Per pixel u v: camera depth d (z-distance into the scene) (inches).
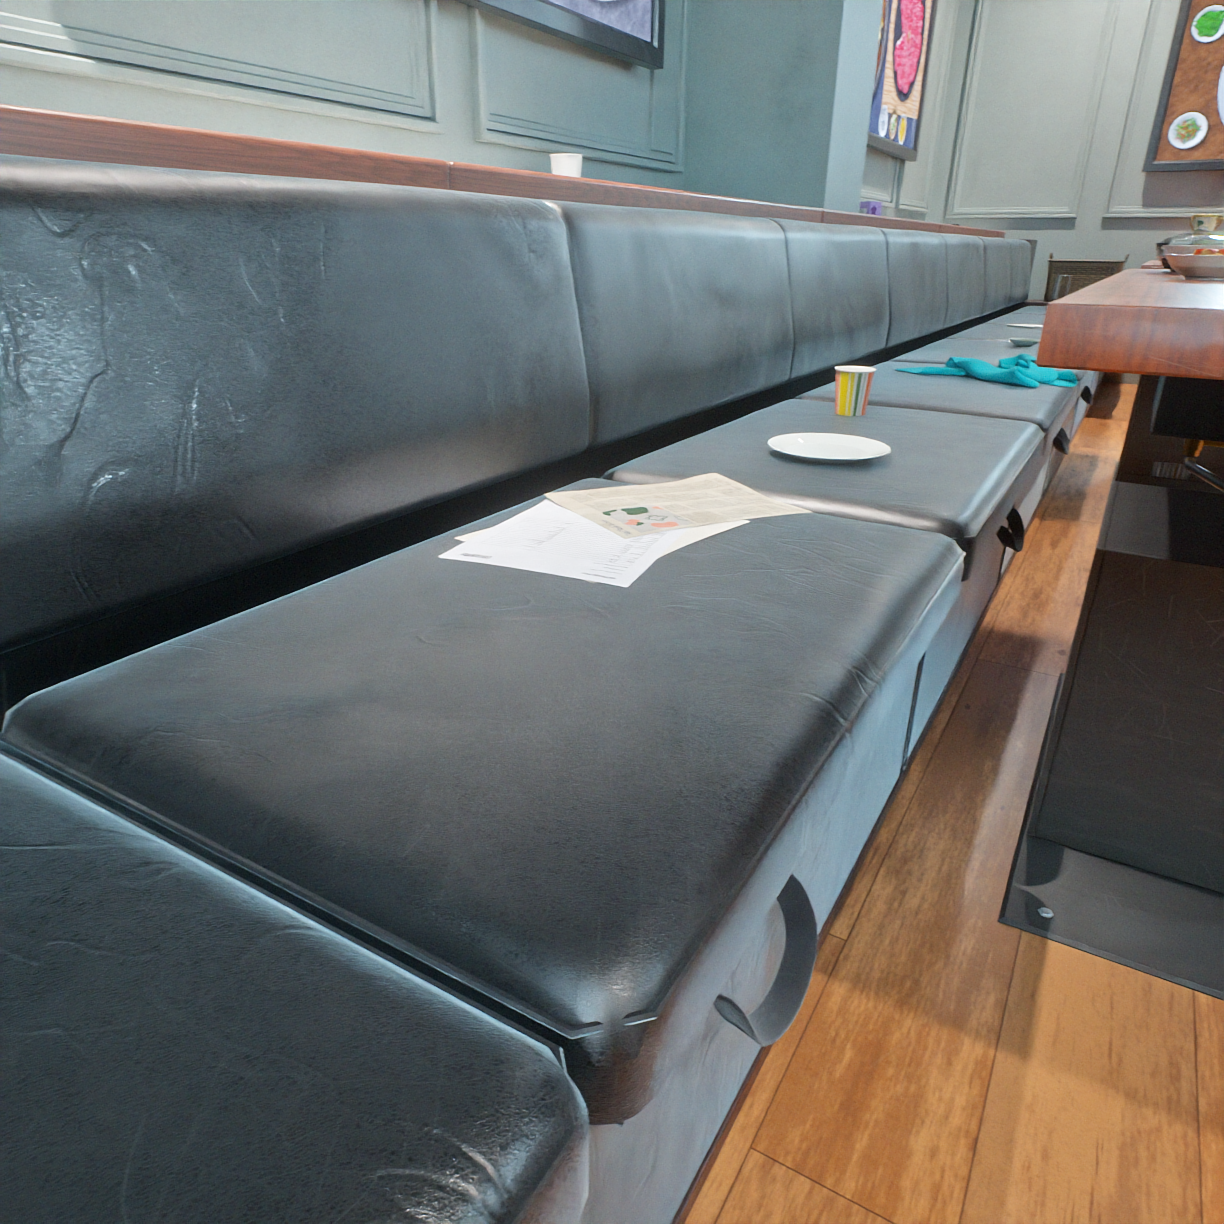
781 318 72.83
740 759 22.30
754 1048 29.90
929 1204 29.86
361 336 34.86
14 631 25.06
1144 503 49.45
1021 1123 32.67
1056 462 111.56
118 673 26.37
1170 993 38.48
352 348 34.52
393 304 36.20
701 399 61.92
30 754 23.66
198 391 28.97
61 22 48.47
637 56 91.64
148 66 52.47
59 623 26.17
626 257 51.57
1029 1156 31.48
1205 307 20.52
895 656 29.91
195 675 26.11
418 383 37.64
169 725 23.47
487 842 19.03
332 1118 13.00
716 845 19.39
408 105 70.28
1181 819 43.99
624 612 30.75
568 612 30.50
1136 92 196.43
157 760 22.14
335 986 15.36
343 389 34.26
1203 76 188.11
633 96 98.61
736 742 23.02
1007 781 53.70
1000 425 65.09
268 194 31.21
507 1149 12.96
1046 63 203.39
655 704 24.56
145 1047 14.01
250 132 59.54
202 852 20.46
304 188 32.77
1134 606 41.85
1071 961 40.15
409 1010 14.94
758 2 101.07
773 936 28.81
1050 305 21.73
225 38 56.67
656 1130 22.02
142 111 53.17
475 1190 12.37
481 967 16.61
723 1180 30.55
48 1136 12.54
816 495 46.12
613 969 16.09
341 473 34.51
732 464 51.90
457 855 18.64
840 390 66.51
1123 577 41.68
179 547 28.97
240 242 30.07
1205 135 191.13
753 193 108.46
